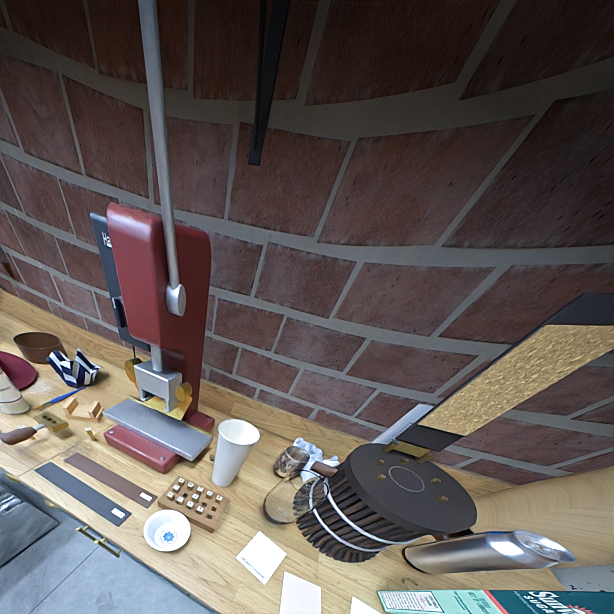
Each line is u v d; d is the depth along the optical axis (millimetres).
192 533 332
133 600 1029
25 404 461
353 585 313
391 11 236
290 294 361
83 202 437
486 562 275
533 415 343
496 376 233
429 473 291
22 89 395
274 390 487
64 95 371
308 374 427
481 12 225
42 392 528
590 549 281
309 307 360
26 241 565
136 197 389
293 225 317
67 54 347
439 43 234
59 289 608
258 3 260
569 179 242
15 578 1023
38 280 629
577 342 210
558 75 226
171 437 409
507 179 249
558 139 235
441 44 234
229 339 458
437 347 330
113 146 368
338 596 299
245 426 327
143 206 391
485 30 227
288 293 361
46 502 895
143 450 394
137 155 358
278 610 275
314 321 370
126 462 415
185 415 465
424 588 326
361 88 254
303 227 314
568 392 318
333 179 284
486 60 230
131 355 619
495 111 238
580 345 211
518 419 351
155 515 290
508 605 199
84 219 454
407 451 304
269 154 296
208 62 288
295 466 392
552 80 227
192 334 337
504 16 223
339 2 243
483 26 226
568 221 252
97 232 272
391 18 237
